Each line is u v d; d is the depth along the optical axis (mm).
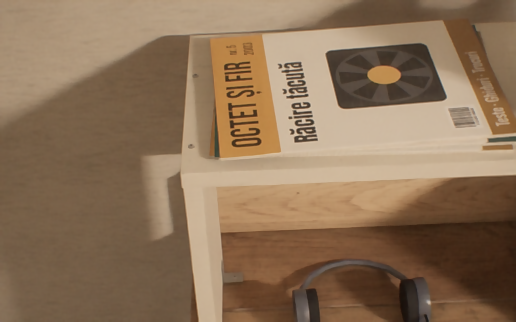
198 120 971
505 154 913
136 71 1160
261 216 1268
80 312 1421
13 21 1114
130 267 1365
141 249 1343
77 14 1110
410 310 1121
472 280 1204
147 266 1364
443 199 1255
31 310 1417
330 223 1278
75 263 1358
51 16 1111
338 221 1276
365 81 990
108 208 1295
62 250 1342
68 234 1323
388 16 1118
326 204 1257
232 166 915
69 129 1212
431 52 1026
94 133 1217
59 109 1193
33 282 1380
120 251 1345
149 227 1318
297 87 987
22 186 1269
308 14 1115
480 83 980
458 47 1031
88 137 1220
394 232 1274
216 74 1010
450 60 1013
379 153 917
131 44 1136
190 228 967
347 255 1245
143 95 1182
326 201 1254
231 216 1267
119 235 1326
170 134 1219
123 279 1380
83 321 1433
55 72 1159
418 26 1065
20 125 1207
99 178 1262
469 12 1116
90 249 1342
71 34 1126
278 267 1234
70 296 1400
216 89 990
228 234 1284
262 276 1223
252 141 923
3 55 1143
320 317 1168
